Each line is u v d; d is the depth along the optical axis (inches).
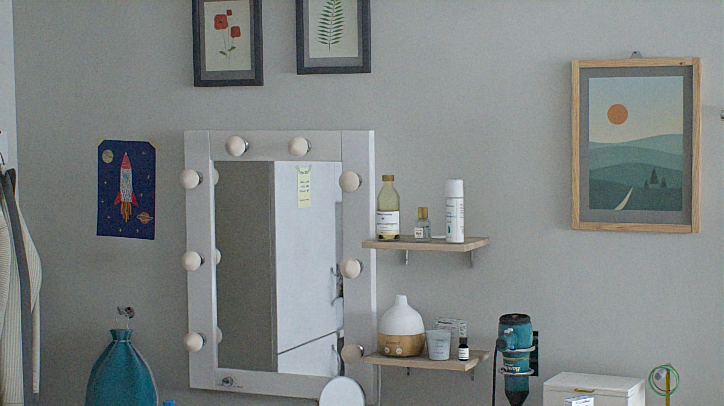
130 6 159.80
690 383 135.67
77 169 164.86
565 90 138.62
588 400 129.42
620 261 137.65
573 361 140.58
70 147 165.04
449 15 143.22
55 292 167.74
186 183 153.68
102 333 165.27
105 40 161.65
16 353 160.34
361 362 149.25
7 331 159.79
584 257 139.19
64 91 164.74
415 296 147.46
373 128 147.95
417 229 138.92
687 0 132.77
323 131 148.93
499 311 143.54
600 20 136.53
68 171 165.45
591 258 138.89
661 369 131.65
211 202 155.83
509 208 142.16
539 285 141.46
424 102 145.20
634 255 137.00
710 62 132.32
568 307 140.33
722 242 133.23
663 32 133.99
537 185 140.68
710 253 133.80
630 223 136.26
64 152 165.47
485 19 141.59
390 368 149.41
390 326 141.14
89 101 163.32
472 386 145.52
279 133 151.23
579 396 130.04
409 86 145.78
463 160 143.87
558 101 139.02
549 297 141.11
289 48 151.46
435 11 143.84
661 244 135.76
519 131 141.02
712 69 132.30
